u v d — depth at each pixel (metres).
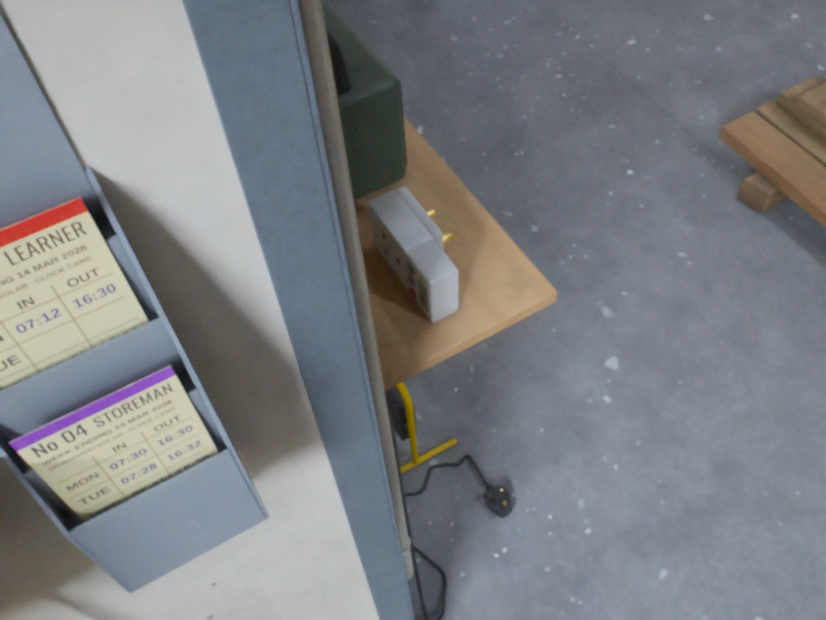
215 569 0.739
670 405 1.791
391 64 2.515
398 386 1.515
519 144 2.284
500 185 2.197
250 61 0.371
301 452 0.665
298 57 0.383
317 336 0.553
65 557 0.596
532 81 2.434
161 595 0.720
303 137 0.420
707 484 1.682
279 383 0.577
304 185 0.445
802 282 1.961
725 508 1.651
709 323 1.908
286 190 0.440
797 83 2.367
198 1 0.338
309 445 0.664
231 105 0.383
